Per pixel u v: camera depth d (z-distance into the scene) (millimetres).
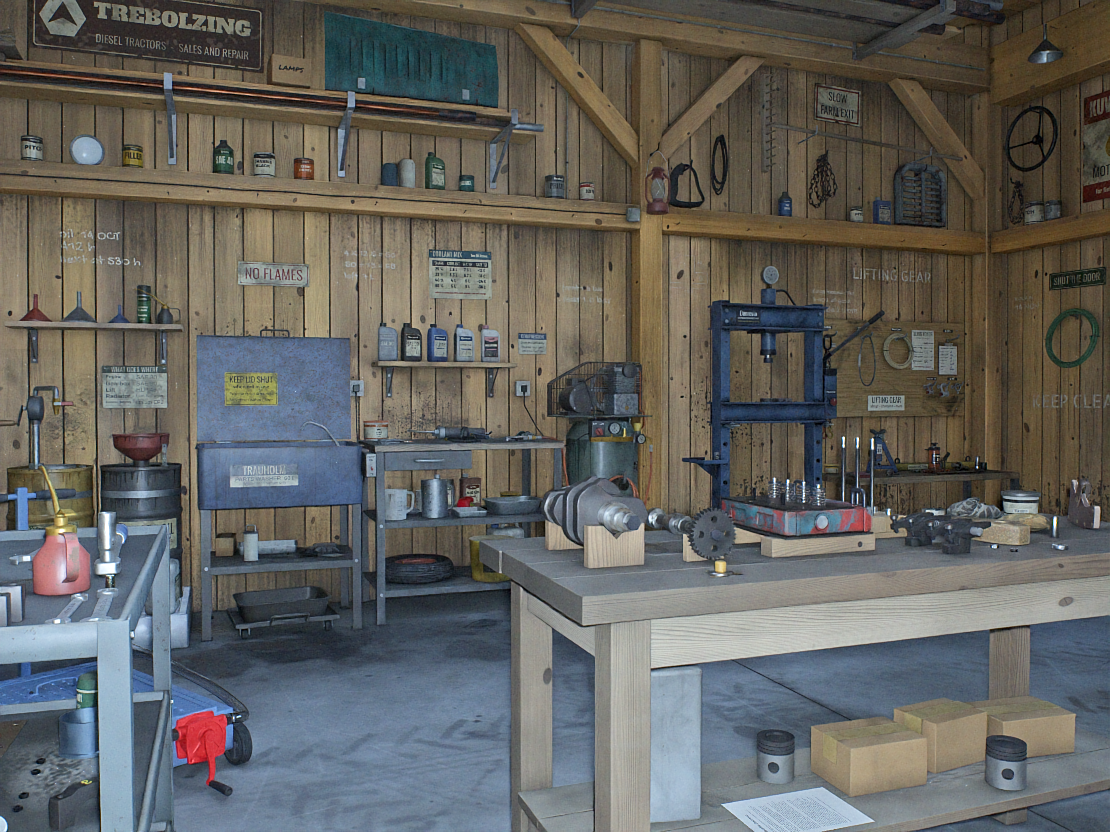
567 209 5290
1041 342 6115
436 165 5062
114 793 1095
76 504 4192
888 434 6246
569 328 5450
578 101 5396
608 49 5509
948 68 6127
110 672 1092
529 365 5370
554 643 4171
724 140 5710
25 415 4491
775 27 5068
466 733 3043
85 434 4584
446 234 5193
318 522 4979
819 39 5777
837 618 1615
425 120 4852
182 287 4729
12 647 1059
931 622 1686
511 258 5323
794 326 5417
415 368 5143
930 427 6369
